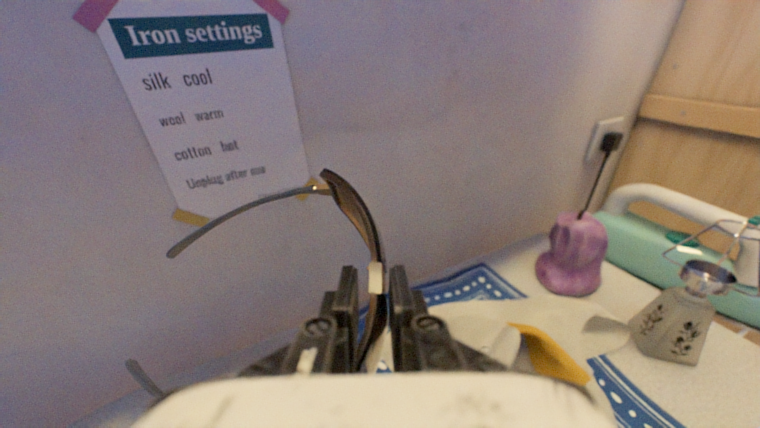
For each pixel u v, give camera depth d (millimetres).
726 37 538
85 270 323
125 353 387
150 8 255
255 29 294
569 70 518
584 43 505
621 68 580
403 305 107
